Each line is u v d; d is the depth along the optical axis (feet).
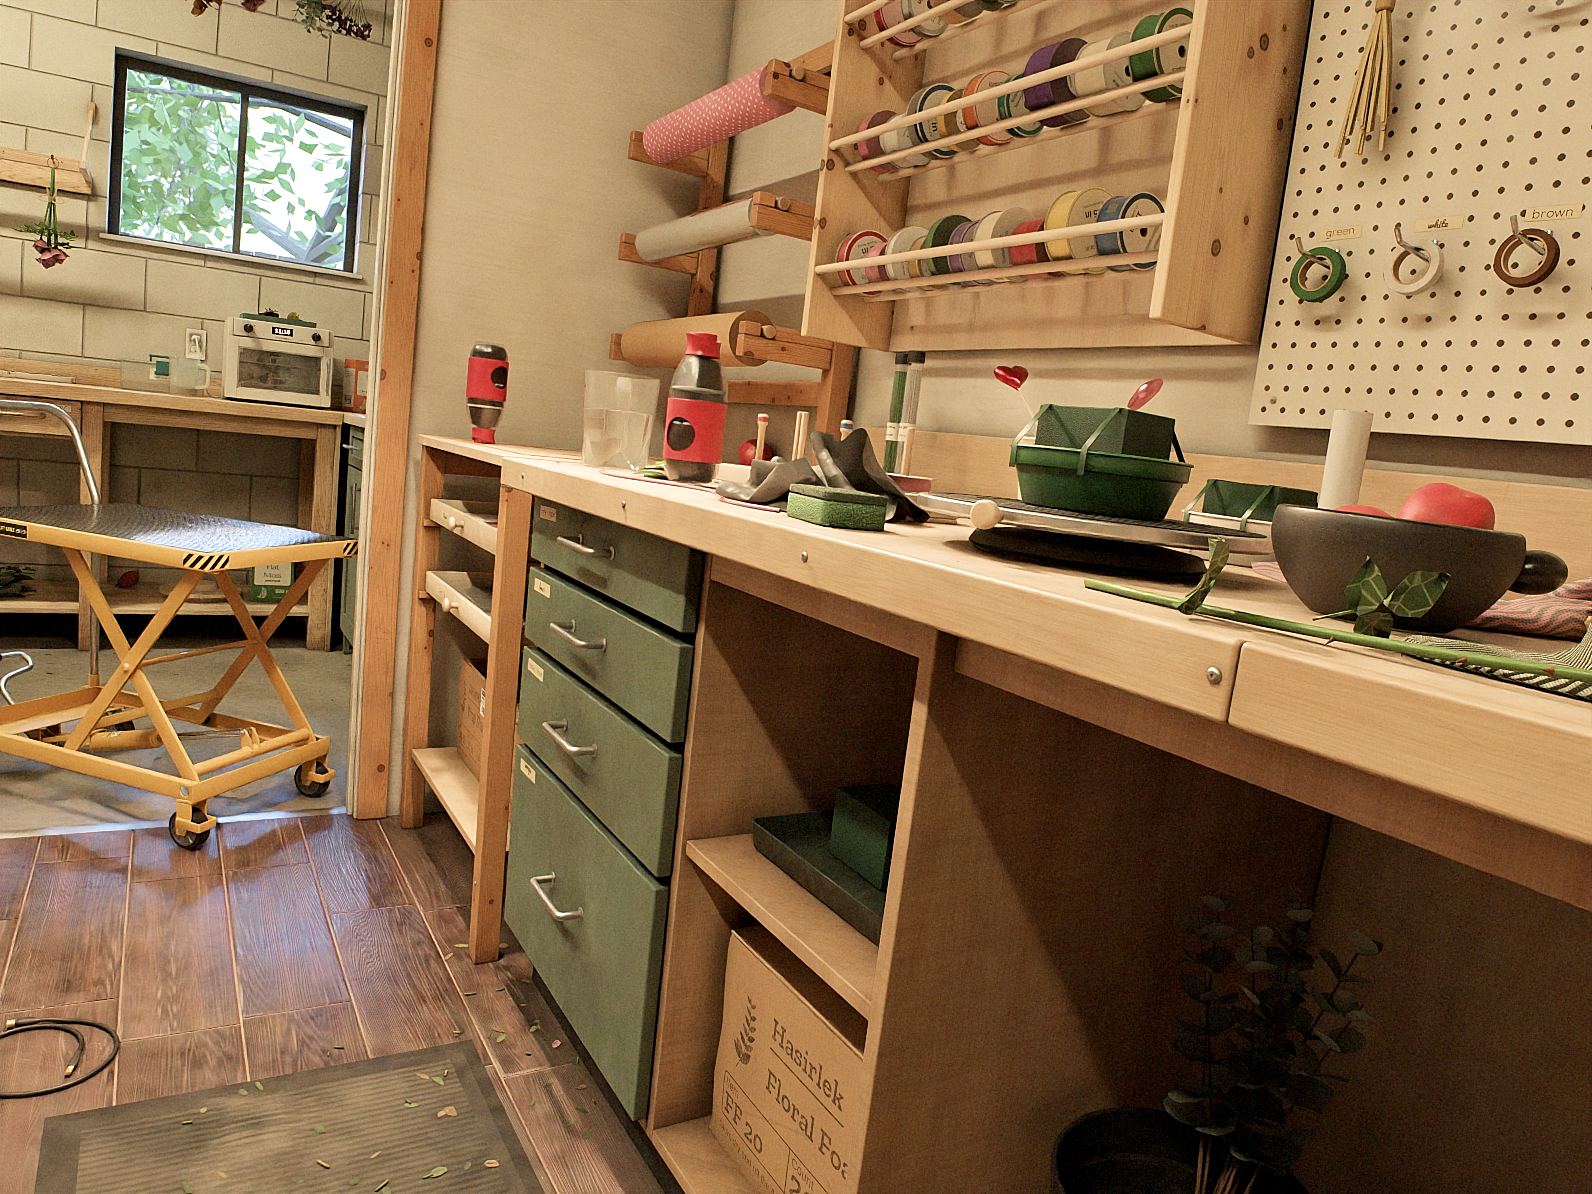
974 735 2.683
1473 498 2.076
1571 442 3.059
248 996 5.251
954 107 4.780
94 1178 3.868
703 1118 4.181
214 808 7.530
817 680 4.088
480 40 7.122
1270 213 3.971
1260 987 3.712
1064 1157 2.995
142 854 6.652
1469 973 3.316
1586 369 3.025
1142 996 3.319
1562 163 3.079
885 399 6.260
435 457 7.230
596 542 4.507
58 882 6.132
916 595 2.325
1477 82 3.292
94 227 12.066
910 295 5.606
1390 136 3.544
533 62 7.339
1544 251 3.094
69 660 10.797
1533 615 2.242
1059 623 1.954
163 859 6.624
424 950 5.943
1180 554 2.734
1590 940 3.020
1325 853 3.762
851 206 5.825
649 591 4.011
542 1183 4.214
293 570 12.761
